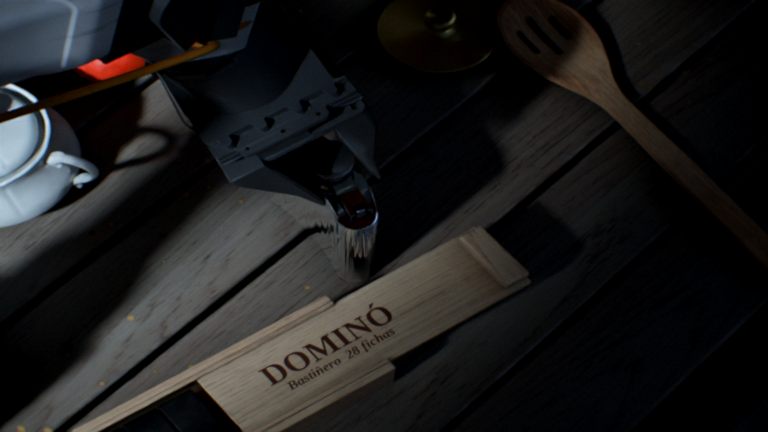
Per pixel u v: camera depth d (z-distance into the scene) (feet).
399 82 3.117
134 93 3.120
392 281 2.753
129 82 3.101
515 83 3.125
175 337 2.885
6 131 2.732
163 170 3.012
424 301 2.737
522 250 2.953
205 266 2.919
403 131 3.065
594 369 2.842
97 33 1.810
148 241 2.939
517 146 3.057
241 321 2.870
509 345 2.863
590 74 3.085
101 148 3.031
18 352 2.787
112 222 2.952
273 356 2.681
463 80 3.123
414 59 3.102
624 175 3.034
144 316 2.868
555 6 3.143
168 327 2.859
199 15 1.945
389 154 3.040
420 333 2.709
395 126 3.070
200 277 2.908
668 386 2.829
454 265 2.771
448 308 2.732
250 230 2.956
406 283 2.752
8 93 2.823
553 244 2.961
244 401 2.641
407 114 3.083
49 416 2.771
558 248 2.957
